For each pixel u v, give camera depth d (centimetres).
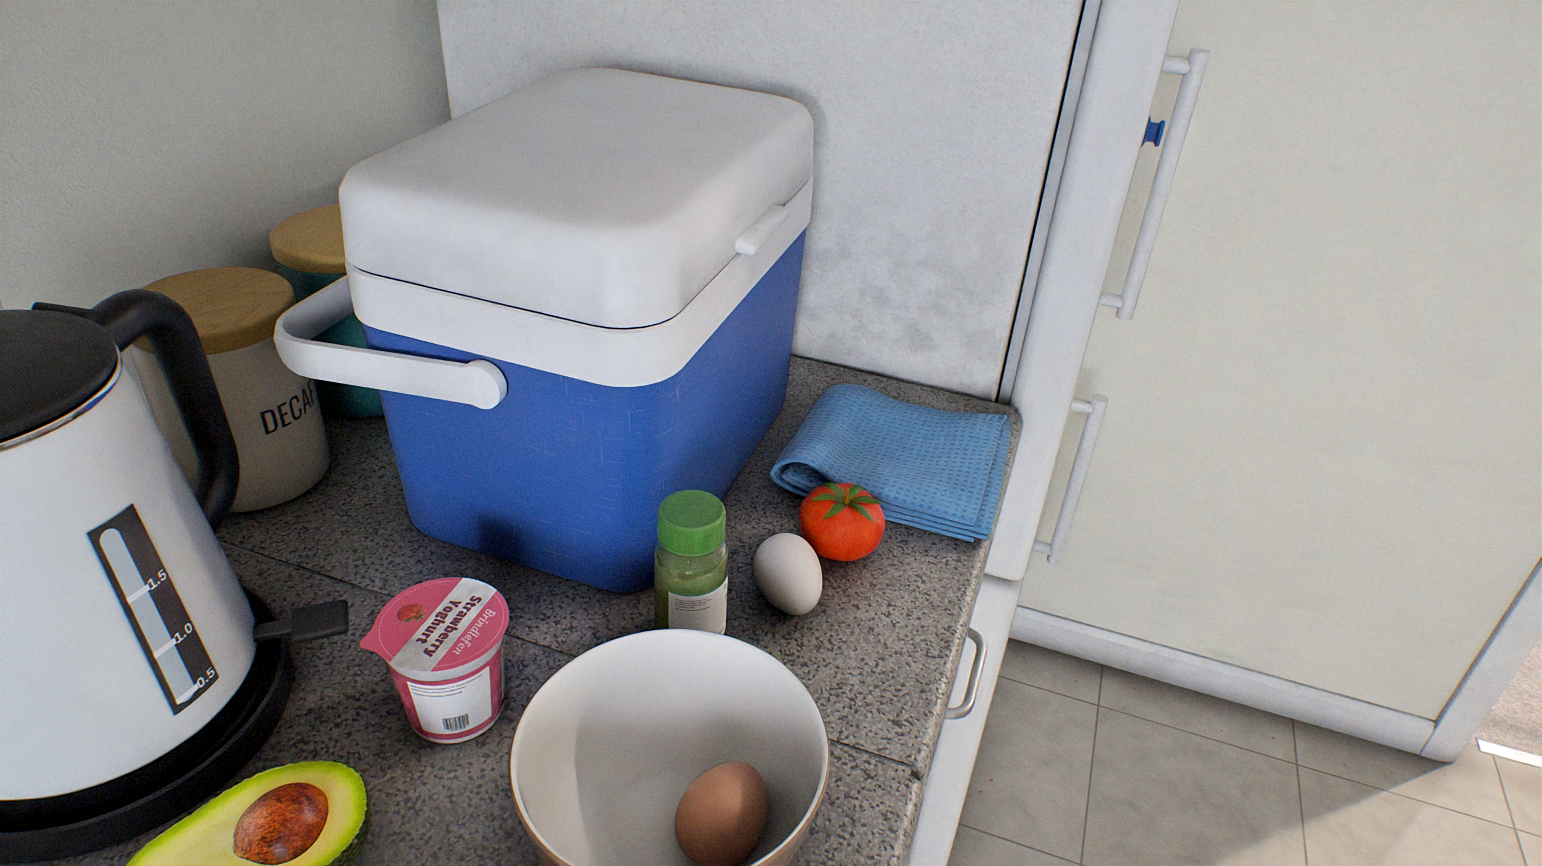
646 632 52.8
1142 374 155.6
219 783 51.1
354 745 54.1
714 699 54.2
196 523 49.9
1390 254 135.0
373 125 88.1
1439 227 131.3
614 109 67.7
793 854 44.9
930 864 125.3
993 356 86.1
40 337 44.3
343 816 46.2
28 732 44.9
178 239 71.9
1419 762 171.7
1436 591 157.9
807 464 72.7
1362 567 160.0
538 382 56.6
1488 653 158.6
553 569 65.3
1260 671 176.9
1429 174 128.6
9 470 40.2
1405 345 140.4
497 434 60.1
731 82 81.2
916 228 82.4
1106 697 179.5
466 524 65.8
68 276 64.7
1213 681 179.6
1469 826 161.6
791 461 73.0
